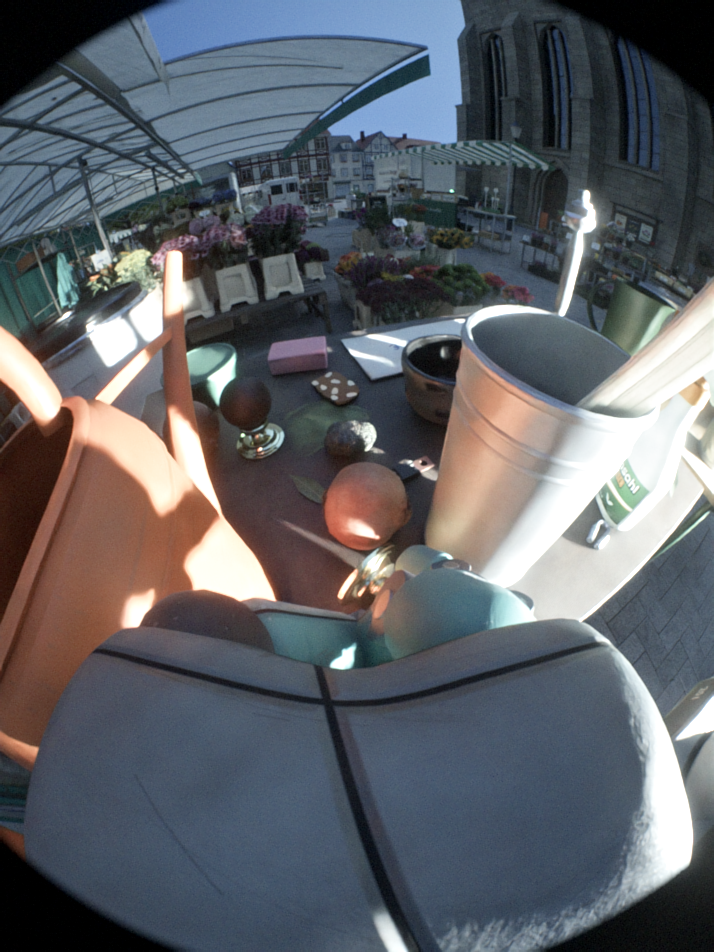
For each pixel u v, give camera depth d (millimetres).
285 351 463
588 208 172
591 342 145
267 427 378
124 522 82
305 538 292
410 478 323
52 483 133
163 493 108
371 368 459
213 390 407
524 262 3801
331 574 268
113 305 509
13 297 2090
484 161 4356
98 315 481
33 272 2432
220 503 323
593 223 180
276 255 1780
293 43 518
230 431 397
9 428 1909
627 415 102
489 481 149
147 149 1672
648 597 859
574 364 163
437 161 5546
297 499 321
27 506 115
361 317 2197
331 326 2358
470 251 4499
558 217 3169
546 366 178
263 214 1501
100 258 1629
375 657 56
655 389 79
